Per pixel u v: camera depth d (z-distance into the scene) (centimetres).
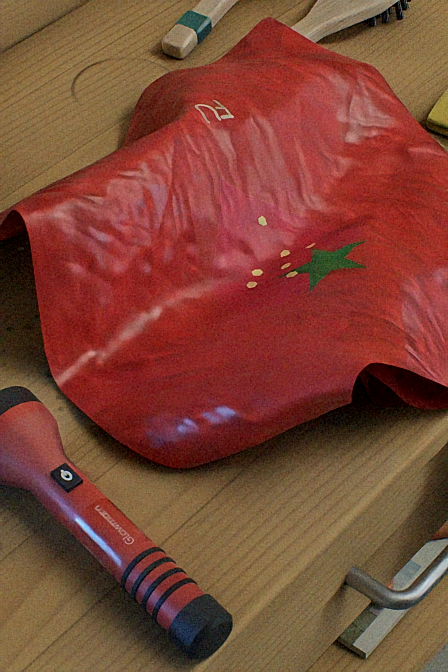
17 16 95.4
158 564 64.1
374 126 88.9
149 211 76.8
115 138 89.8
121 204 75.6
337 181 86.3
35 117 91.2
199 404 69.9
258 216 82.1
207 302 79.3
